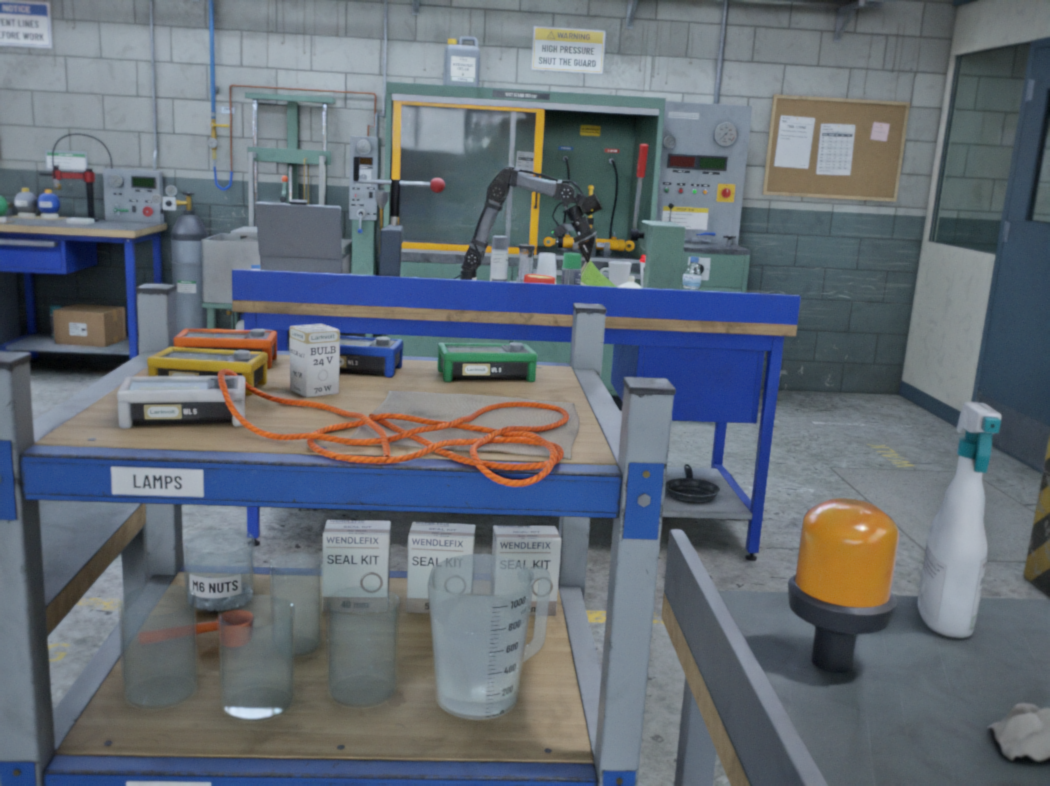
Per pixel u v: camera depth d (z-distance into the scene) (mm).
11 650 918
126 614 1273
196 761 982
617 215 6066
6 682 926
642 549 927
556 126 5919
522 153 5945
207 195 5931
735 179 5600
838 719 969
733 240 5683
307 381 1112
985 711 999
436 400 1133
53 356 6115
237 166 5899
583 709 1116
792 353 6359
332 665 1174
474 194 5990
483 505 912
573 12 5789
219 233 5988
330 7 5713
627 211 6063
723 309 3358
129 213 5834
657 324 3358
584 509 918
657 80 5907
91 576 1343
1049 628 1192
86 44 5693
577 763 1013
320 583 1391
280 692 1111
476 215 6021
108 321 5750
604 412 1129
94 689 1099
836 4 5747
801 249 6199
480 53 5817
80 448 901
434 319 3314
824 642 1057
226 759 988
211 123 5741
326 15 5722
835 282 6261
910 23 5904
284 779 969
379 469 897
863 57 5937
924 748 928
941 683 1049
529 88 5879
